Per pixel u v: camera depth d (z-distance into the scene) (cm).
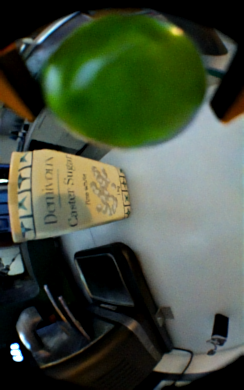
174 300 15.0
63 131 118.4
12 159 7.8
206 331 9.7
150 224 17.8
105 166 16.4
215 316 9.3
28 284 37.7
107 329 10.8
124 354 7.1
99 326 11.7
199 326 11.0
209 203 12.9
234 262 10.3
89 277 22.4
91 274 21.9
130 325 12.1
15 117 94.9
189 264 14.2
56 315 18.5
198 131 12.9
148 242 18.0
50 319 16.4
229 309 8.7
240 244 10.1
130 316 14.0
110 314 15.2
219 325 6.9
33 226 8.2
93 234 25.4
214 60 10.9
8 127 100.0
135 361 6.5
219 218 12.1
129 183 19.7
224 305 9.6
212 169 12.5
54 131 111.6
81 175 12.4
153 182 17.4
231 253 10.8
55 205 9.5
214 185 12.4
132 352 7.9
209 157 12.5
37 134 101.7
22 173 8.3
